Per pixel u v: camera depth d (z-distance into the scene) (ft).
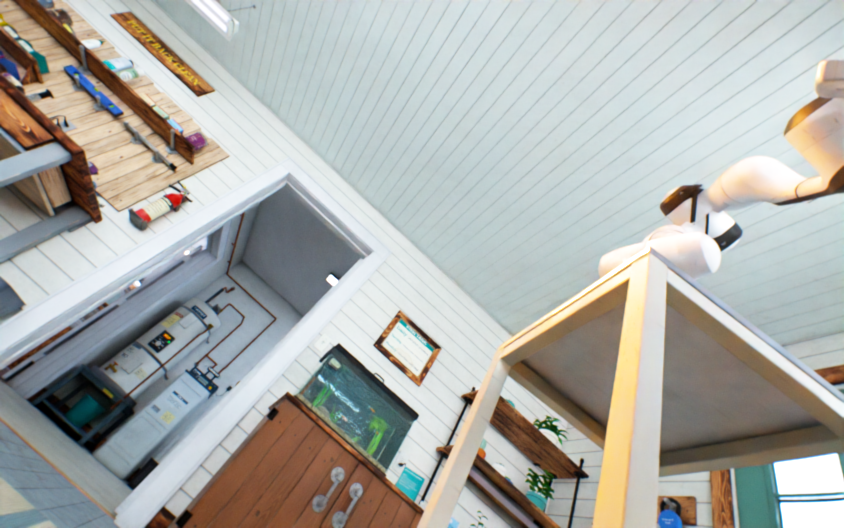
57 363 11.203
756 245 6.459
